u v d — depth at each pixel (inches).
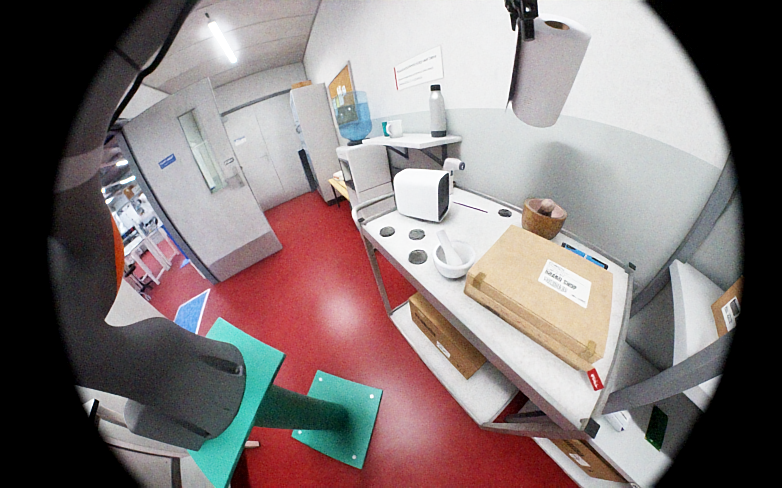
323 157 94.22
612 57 5.49
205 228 54.78
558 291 9.86
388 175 56.24
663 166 6.20
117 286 3.87
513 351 10.03
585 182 14.94
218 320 15.33
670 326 7.33
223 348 10.77
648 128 6.17
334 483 17.95
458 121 27.52
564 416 5.61
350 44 38.71
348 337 44.24
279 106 98.33
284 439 24.11
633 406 4.40
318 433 25.67
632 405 4.50
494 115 21.43
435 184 19.17
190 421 5.18
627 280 10.68
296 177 134.03
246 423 7.70
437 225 22.71
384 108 43.71
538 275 11.28
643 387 4.19
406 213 24.11
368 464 21.24
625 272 11.38
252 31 36.54
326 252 74.25
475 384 26.31
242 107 83.74
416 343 34.67
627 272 11.16
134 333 4.02
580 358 6.88
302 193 143.55
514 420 20.91
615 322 8.60
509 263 12.70
